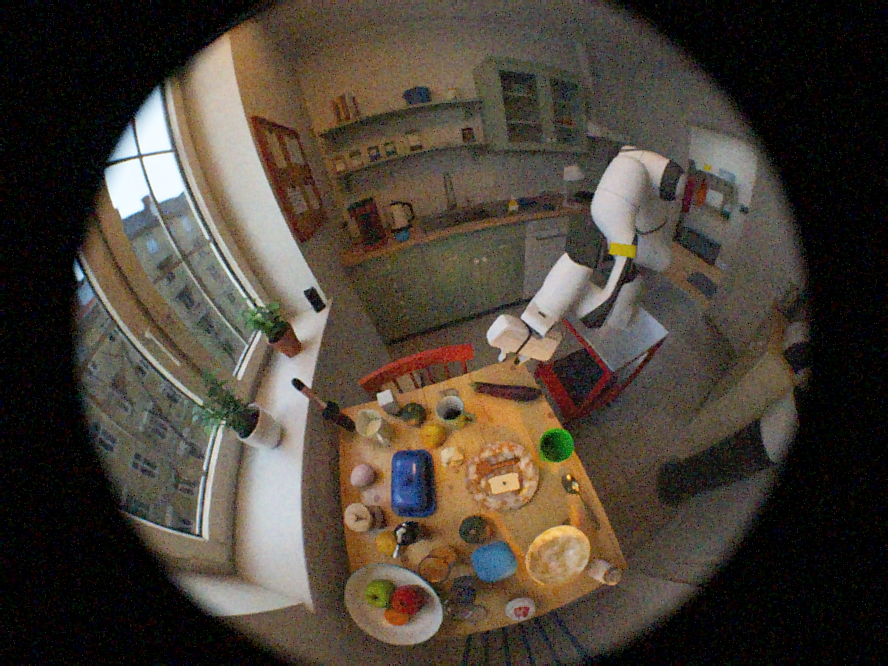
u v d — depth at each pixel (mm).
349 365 970
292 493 330
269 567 173
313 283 846
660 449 757
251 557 177
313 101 819
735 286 783
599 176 1675
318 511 367
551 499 370
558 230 1466
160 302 230
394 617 167
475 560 279
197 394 314
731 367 648
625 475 758
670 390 982
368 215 1181
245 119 306
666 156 1063
